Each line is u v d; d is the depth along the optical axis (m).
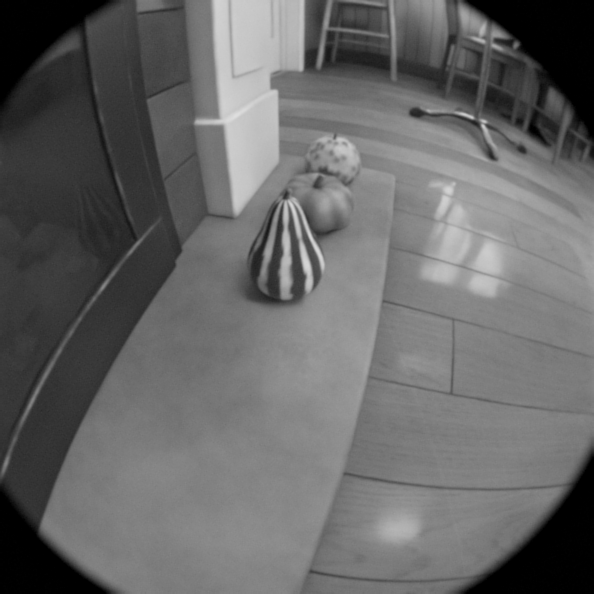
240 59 0.311
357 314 0.338
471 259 0.455
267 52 0.377
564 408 0.274
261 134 0.440
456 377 0.326
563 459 0.227
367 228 0.432
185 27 0.236
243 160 0.410
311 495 0.220
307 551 0.186
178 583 0.158
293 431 0.258
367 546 0.213
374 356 0.350
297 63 1.454
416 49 1.617
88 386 0.255
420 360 0.344
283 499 0.218
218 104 0.321
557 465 0.225
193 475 0.229
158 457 0.237
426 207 0.544
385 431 0.292
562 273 0.442
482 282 0.422
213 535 0.194
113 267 0.274
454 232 0.498
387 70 1.822
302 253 0.298
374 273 0.376
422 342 0.359
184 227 0.397
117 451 0.236
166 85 0.262
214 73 0.288
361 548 0.212
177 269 0.383
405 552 0.203
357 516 0.236
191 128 0.339
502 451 0.258
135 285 0.308
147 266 0.322
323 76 1.393
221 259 0.393
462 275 0.431
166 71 0.250
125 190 0.254
